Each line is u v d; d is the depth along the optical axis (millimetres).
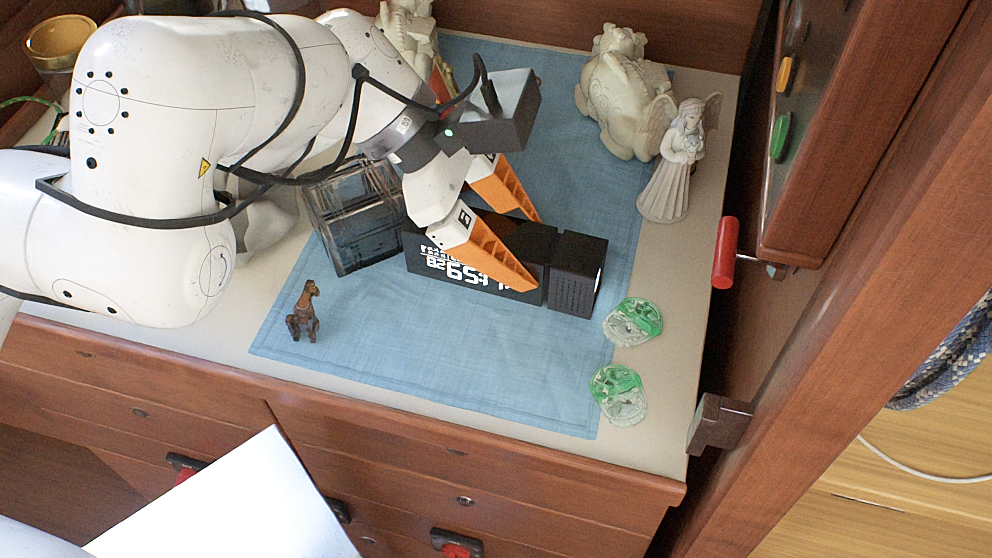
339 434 774
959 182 279
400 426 655
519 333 713
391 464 804
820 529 692
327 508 664
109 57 349
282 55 435
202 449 962
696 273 754
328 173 514
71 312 738
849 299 350
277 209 767
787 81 472
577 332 713
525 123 567
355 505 973
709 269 757
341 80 491
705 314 725
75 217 373
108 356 719
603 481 628
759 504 555
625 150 830
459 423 661
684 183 760
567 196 815
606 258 765
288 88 436
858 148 373
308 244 781
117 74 348
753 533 603
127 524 658
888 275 328
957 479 600
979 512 587
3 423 1608
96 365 813
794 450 475
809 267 451
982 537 617
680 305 731
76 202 367
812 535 708
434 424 642
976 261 307
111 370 812
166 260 376
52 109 917
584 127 879
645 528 747
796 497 529
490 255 645
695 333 712
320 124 498
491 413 663
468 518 883
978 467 609
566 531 822
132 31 353
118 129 351
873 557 710
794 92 453
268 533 652
